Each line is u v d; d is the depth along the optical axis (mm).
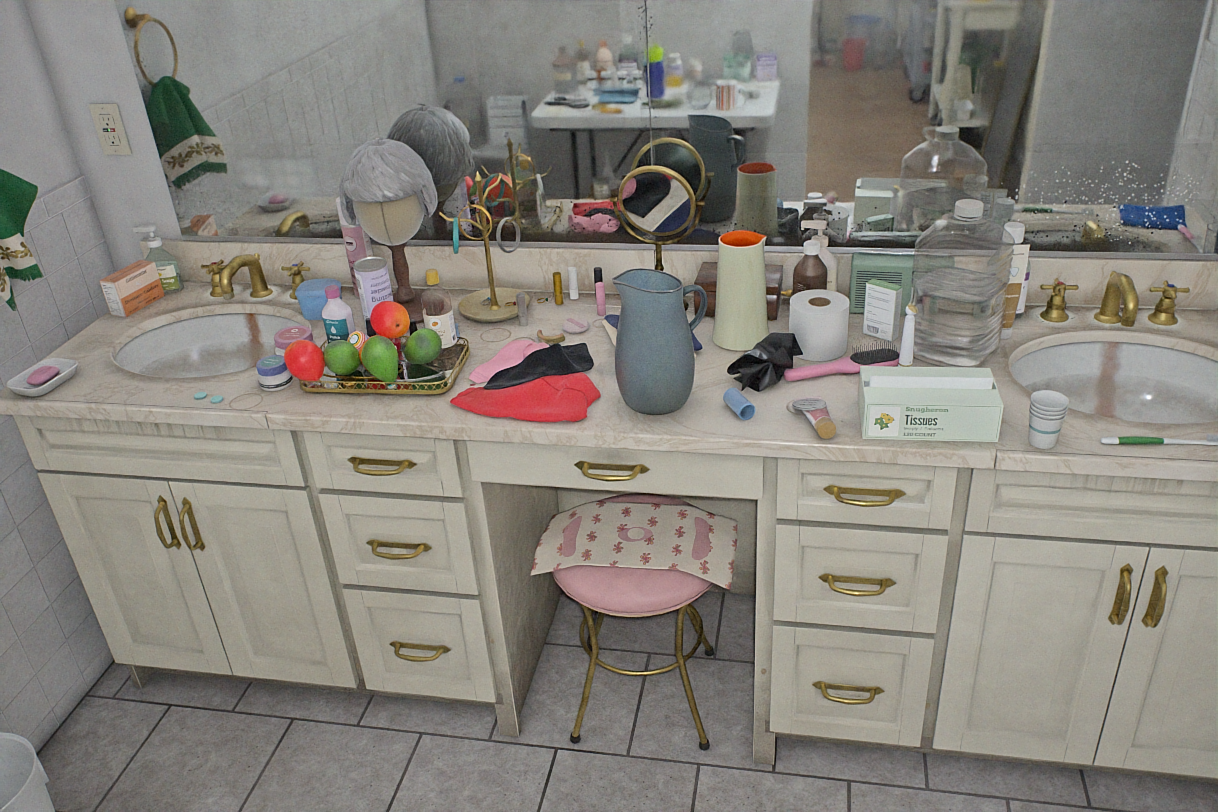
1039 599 1823
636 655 2490
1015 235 1973
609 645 2525
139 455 2053
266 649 2277
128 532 2164
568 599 2677
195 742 2334
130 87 2257
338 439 1929
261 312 2333
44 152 2279
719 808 2106
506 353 2004
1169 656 1840
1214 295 2035
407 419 1859
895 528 1815
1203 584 1751
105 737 2361
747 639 2515
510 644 2244
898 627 1913
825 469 1765
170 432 1997
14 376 2212
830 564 1870
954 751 2074
